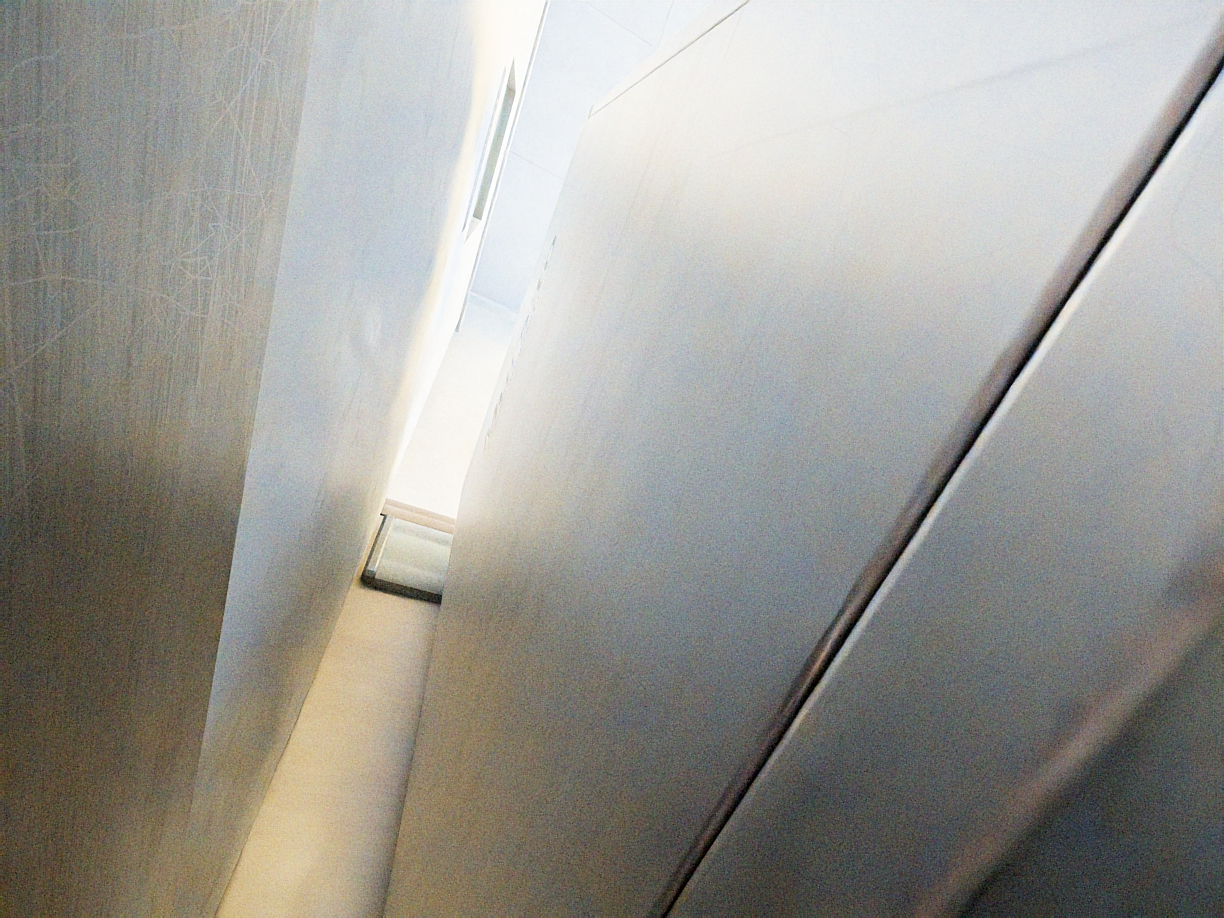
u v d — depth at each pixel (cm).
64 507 10.3
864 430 8.9
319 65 16.2
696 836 9.9
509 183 237.9
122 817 17.3
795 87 15.0
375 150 24.6
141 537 13.3
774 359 12.1
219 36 10.9
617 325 25.9
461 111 49.1
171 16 9.5
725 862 9.0
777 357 12.0
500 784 22.3
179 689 18.9
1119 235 6.1
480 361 184.2
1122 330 5.8
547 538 26.8
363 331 33.3
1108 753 5.2
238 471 18.5
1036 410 6.4
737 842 8.9
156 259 10.8
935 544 7.1
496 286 253.6
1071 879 6.0
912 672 6.9
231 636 23.6
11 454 8.7
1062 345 6.3
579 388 29.7
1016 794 5.5
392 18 21.8
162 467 13.4
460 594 53.3
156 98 9.6
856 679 7.6
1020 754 5.6
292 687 45.2
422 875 31.7
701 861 9.8
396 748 61.2
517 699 23.6
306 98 15.9
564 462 28.1
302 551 33.5
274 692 37.6
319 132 17.6
